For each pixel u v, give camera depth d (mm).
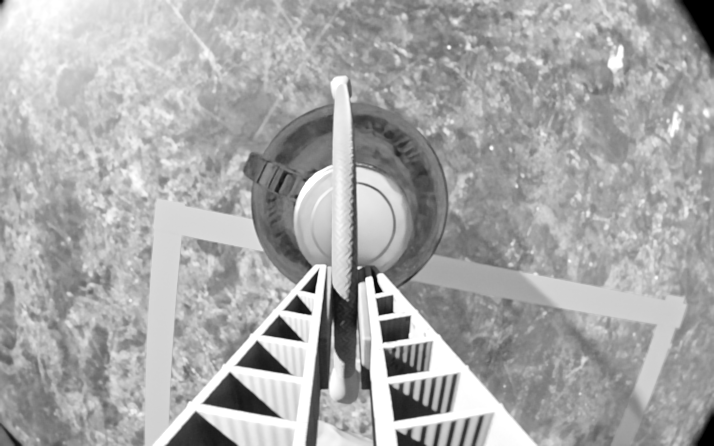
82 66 366
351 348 102
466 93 369
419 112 372
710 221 385
